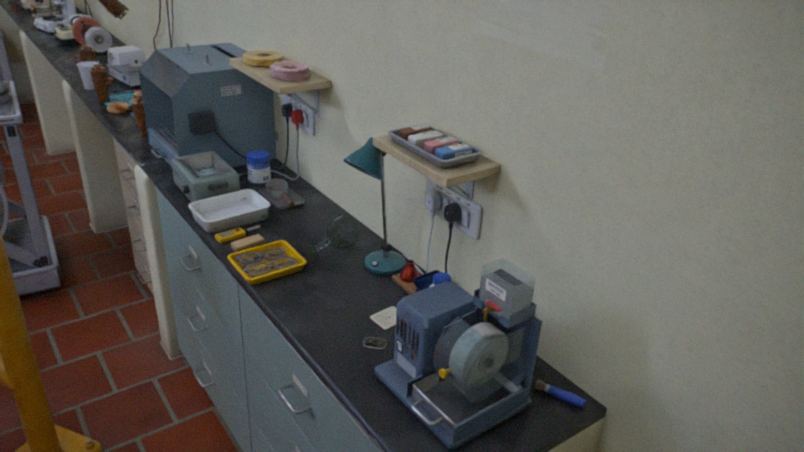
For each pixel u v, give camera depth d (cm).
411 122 158.9
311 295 157.4
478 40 132.5
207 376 222.3
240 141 221.9
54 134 424.0
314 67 193.0
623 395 123.4
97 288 295.4
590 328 126.2
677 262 106.6
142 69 227.6
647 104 104.1
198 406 233.1
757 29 87.9
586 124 115.1
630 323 117.8
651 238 109.6
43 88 409.4
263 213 188.7
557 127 120.7
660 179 105.5
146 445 216.5
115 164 330.9
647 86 103.4
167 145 223.7
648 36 101.2
